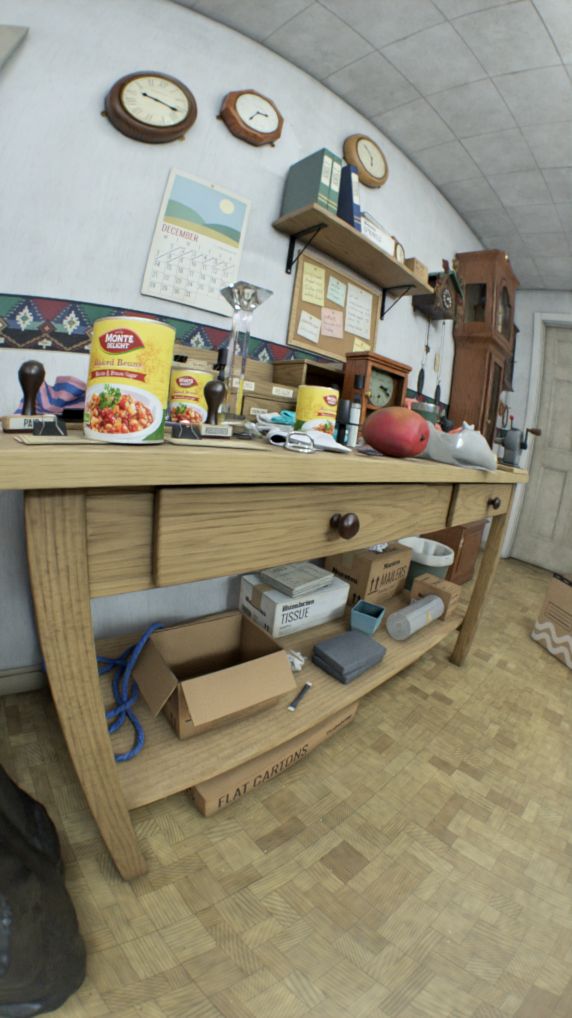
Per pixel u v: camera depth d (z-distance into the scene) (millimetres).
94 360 263
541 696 1017
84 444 262
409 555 1373
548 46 310
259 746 616
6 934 116
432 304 1404
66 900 267
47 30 262
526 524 2604
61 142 495
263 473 346
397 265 1085
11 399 657
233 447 353
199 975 244
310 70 758
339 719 867
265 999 212
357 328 1276
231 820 587
